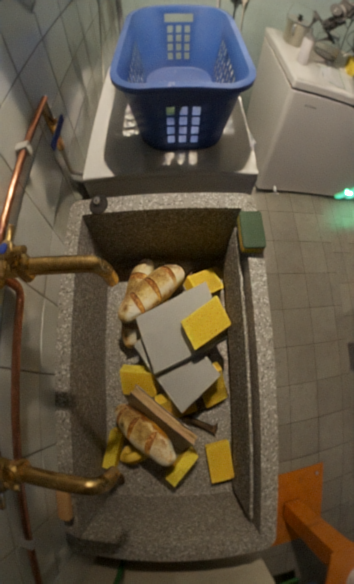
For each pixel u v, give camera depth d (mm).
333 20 673
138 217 724
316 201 1716
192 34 751
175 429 692
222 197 707
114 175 713
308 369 1394
